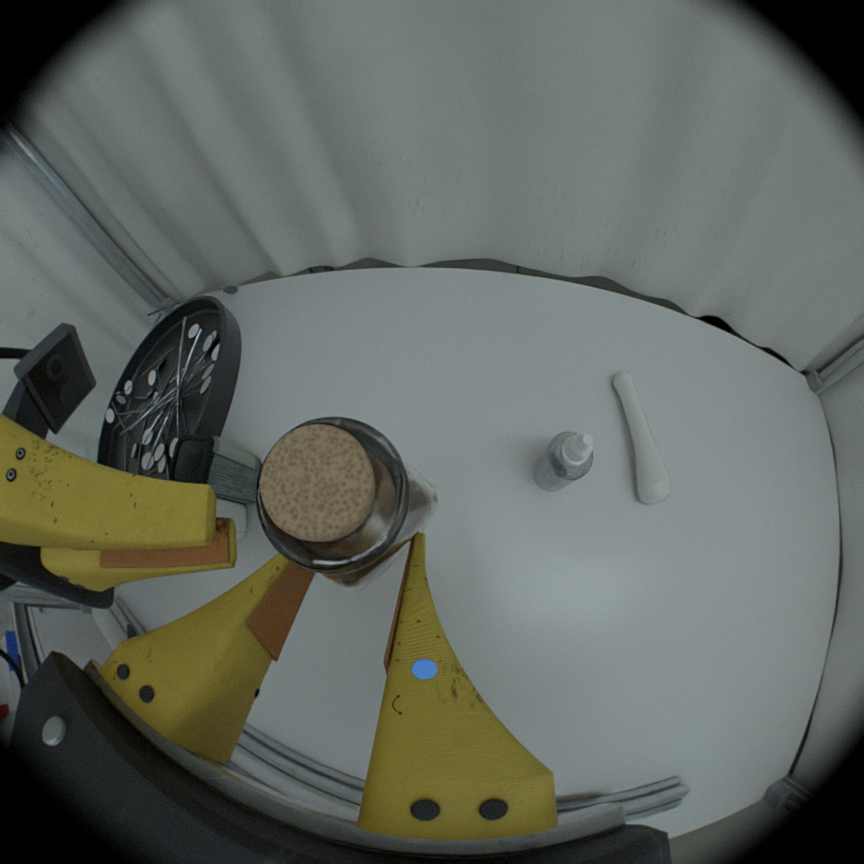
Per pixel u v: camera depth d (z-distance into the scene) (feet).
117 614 0.568
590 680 0.480
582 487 0.683
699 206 0.430
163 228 0.829
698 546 0.549
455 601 0.628
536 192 0.672
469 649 0.575
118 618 0.560
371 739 0.478
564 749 0.387
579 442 0.472
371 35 0.204
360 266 2.229
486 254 1.011
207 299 1.095
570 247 0.824
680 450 0.662
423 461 0.769
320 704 0.535
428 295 0.987
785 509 0.466
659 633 0.485
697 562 0.532
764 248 0.375
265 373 0.972
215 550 0.194
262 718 0.503
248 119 0.424
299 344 0.995
